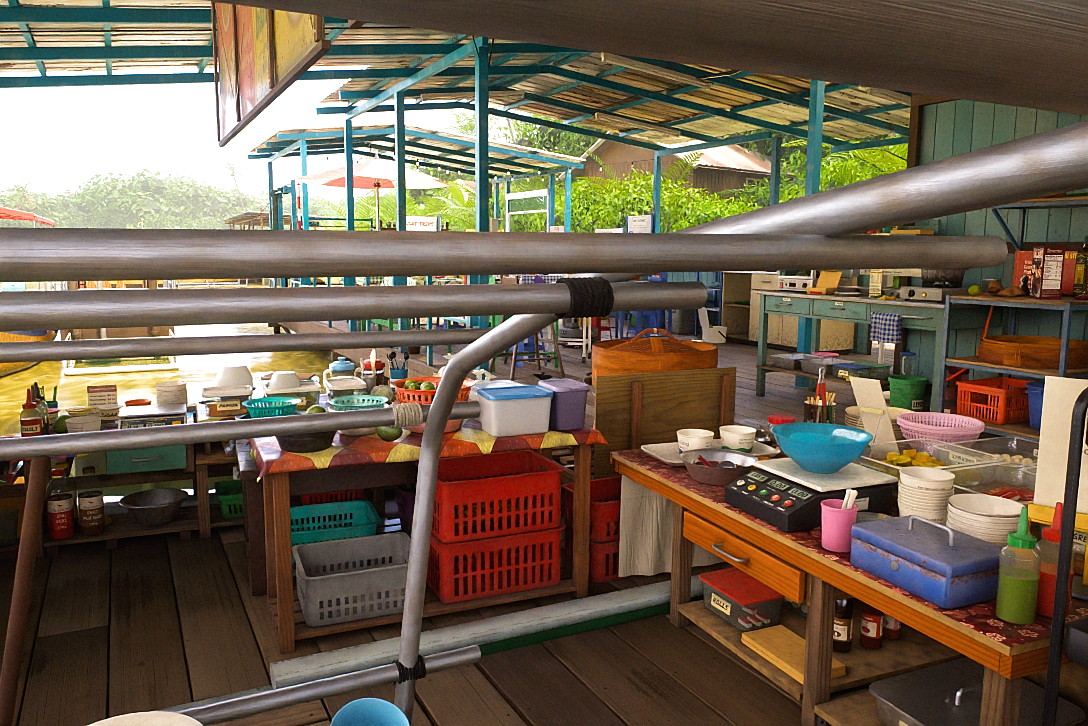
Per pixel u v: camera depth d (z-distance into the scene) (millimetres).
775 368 6138
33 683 2120
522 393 2507
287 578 2257
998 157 335
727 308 10067
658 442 3243
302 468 2207
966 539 1658
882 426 2576
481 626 2343
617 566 2800
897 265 449
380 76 7670
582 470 2585
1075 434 1267
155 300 463
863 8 80
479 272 347
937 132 5623
